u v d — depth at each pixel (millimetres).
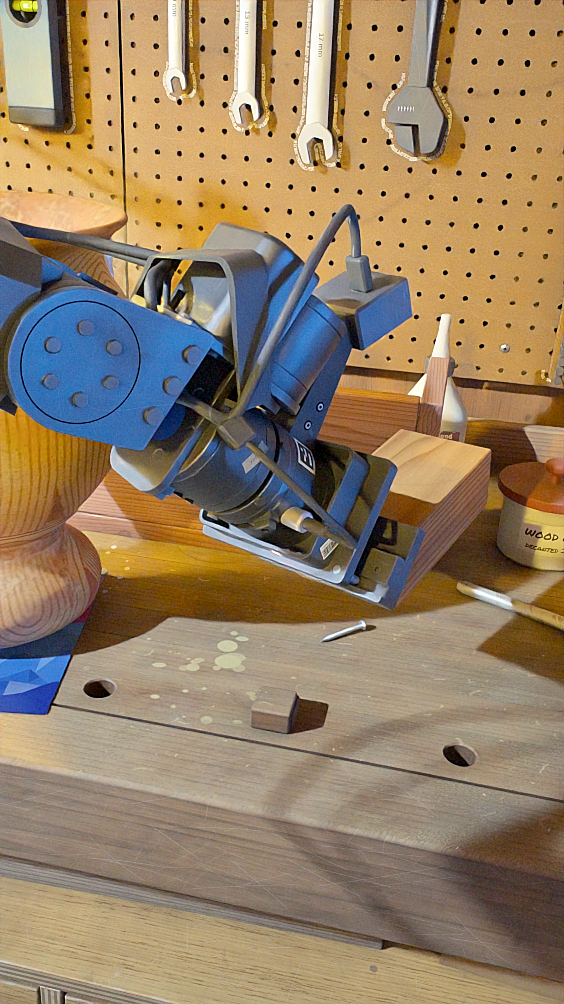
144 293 375
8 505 540
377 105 901
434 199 925
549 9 836
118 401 348
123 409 351
